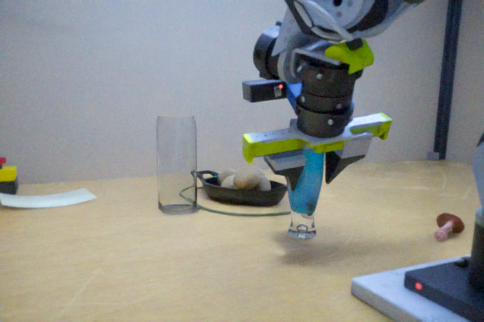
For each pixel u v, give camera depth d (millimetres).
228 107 1090
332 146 471
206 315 356
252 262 476
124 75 968
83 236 564
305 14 405
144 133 1012
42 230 589
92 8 916
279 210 713
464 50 1329
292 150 487
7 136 892
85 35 919
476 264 342
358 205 754
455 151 1385
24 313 356
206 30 1029
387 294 362
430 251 518
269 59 459
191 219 652
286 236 572
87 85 939
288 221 646
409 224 635
